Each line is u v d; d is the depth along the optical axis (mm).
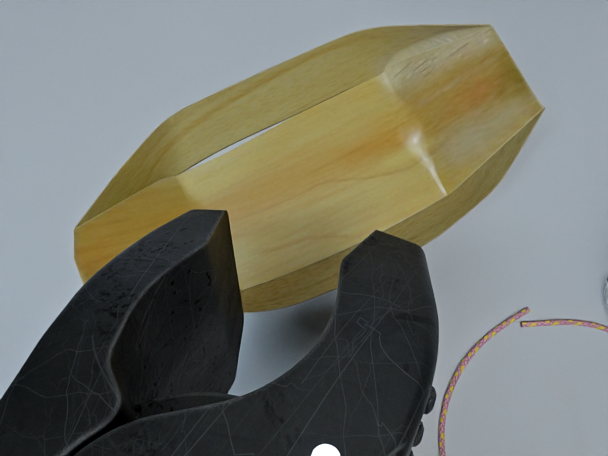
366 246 123
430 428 223
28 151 239
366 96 237
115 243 201
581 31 239
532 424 222
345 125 236
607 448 220
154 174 222
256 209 233
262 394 79
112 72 242
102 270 108
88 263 190
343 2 243
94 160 238
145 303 101
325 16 243
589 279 227
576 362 224
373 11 242
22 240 235
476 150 214
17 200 237
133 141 239
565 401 222
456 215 206
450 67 211
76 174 238
